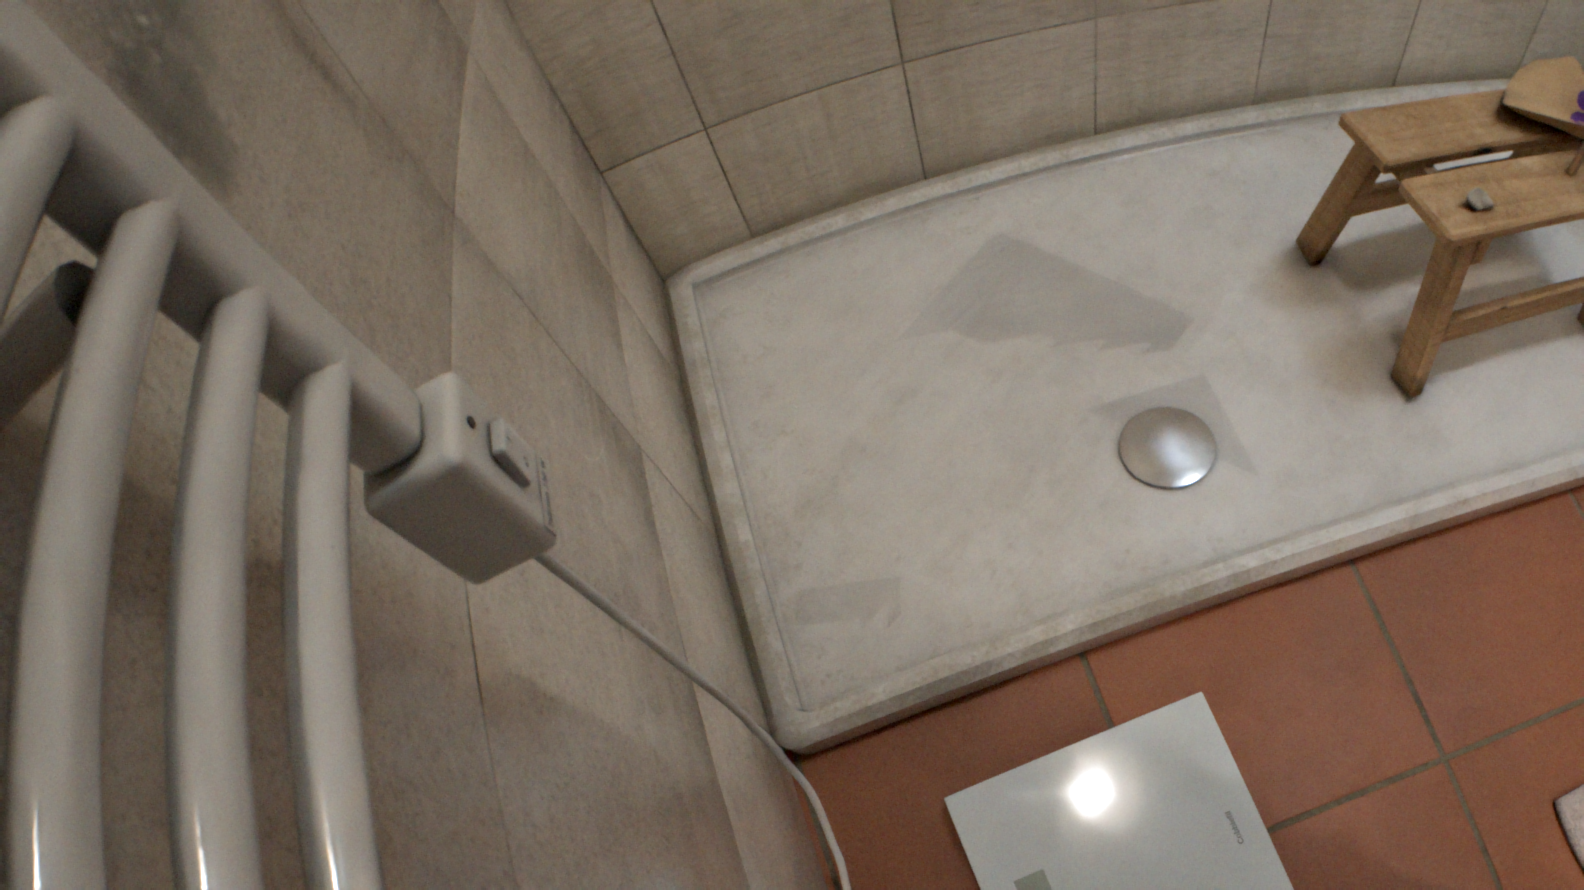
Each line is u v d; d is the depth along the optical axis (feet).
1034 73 3.118
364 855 0.573
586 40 2.185
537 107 2.109
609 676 1.777
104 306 0.349
